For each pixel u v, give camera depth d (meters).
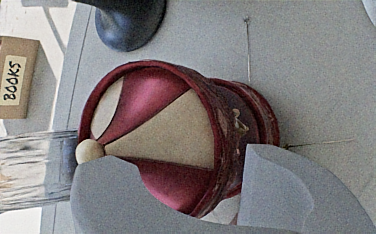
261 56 0.285
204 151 0.184
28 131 1.666
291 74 0.272
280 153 0.145
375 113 0.237
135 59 0.356
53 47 1.527
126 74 0.212
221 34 0.303
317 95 0.262
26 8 1.646
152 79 0.198
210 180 0.187
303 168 0.124
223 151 0.180
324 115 0.260
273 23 0.276
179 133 0.183
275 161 0.133
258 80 0.288
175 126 0.184
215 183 0.181
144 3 0.328
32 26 1.616
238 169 0.260
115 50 0.362
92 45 0.388
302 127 0.271
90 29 0.388
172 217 0.095
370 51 0.234
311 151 0.268
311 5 0.256
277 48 0.277
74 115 0.410
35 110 1.623
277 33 0.275
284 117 0.279
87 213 0.097
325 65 0.256
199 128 0.184
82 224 0.094
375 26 0.214
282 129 0.280
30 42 1.538
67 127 0.418
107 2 0.314
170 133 0.183
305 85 0.267
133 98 0.195
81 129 0.228
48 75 1.554
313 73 0.262
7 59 1.463
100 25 0.368
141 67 0.209
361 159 0.246
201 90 0.179
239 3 0.291
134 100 0.194
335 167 0.258
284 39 0.272
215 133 0.176
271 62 0.281
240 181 0.261
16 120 1.723
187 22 0.320
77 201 0.106
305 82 0.266
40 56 1.583
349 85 0.247
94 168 0.135
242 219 0.170
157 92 0.192
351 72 0.245
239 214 0.180
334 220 0.092
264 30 0.281
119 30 0.344
